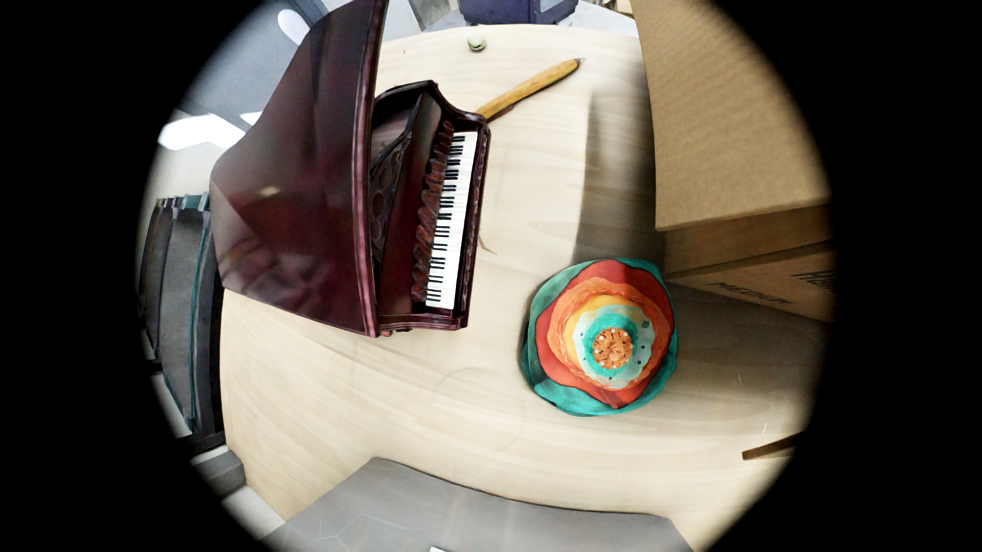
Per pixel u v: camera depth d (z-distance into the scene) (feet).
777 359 0.317
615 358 0.326
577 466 0.386
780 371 0.310
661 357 0.349
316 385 0.517
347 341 0.512
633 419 0.381
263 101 2.711
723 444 0.321
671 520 0.312
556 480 0.389
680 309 0.392
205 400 0.627
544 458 0.402
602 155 0.458
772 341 0.328
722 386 0.347
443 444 0.441
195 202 0.744
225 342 0.634
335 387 0.505
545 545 0.265
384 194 0.192
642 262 0.366
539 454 0.405
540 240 0.461
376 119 0.256
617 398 0.353
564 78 0.500
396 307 0.225
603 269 0.378
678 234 0.359
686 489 0.322
